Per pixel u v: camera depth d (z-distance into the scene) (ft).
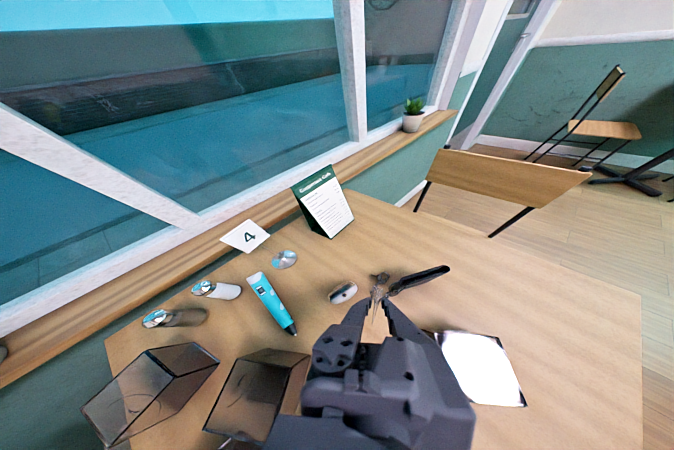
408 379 0.224
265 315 1.042
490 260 1.168
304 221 1.566
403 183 3.840
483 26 2.254
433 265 1.176
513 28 3.455
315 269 1.226
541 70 4.737
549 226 3.984
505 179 1.689
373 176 2.644
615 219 3.972
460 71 2.558
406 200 4.870
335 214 1.293
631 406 0.695
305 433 0.176
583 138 5.293
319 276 1.187
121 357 0.952
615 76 3.471
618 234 3.703
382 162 2.574
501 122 6.084
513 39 3.803
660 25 3.492
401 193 4.190
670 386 2.184
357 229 1.451
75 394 1.362
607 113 4.687
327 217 1.237
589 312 0.923
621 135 3.854
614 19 3.692
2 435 1.168
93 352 1.259
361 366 0.240
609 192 4.569
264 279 1.114
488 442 0.663
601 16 3.742
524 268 1.112
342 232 1.441
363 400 0.196
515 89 5.282
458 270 1.138
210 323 1.035
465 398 0.206
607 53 4.029
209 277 1.250
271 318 1.027
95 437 1.828
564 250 3.551
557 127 5.418
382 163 2.593
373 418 0.194
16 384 1.047
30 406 1.180
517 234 3.904
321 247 1.353
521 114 5.641
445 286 1.074
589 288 1.002
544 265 1.116
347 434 0.174
